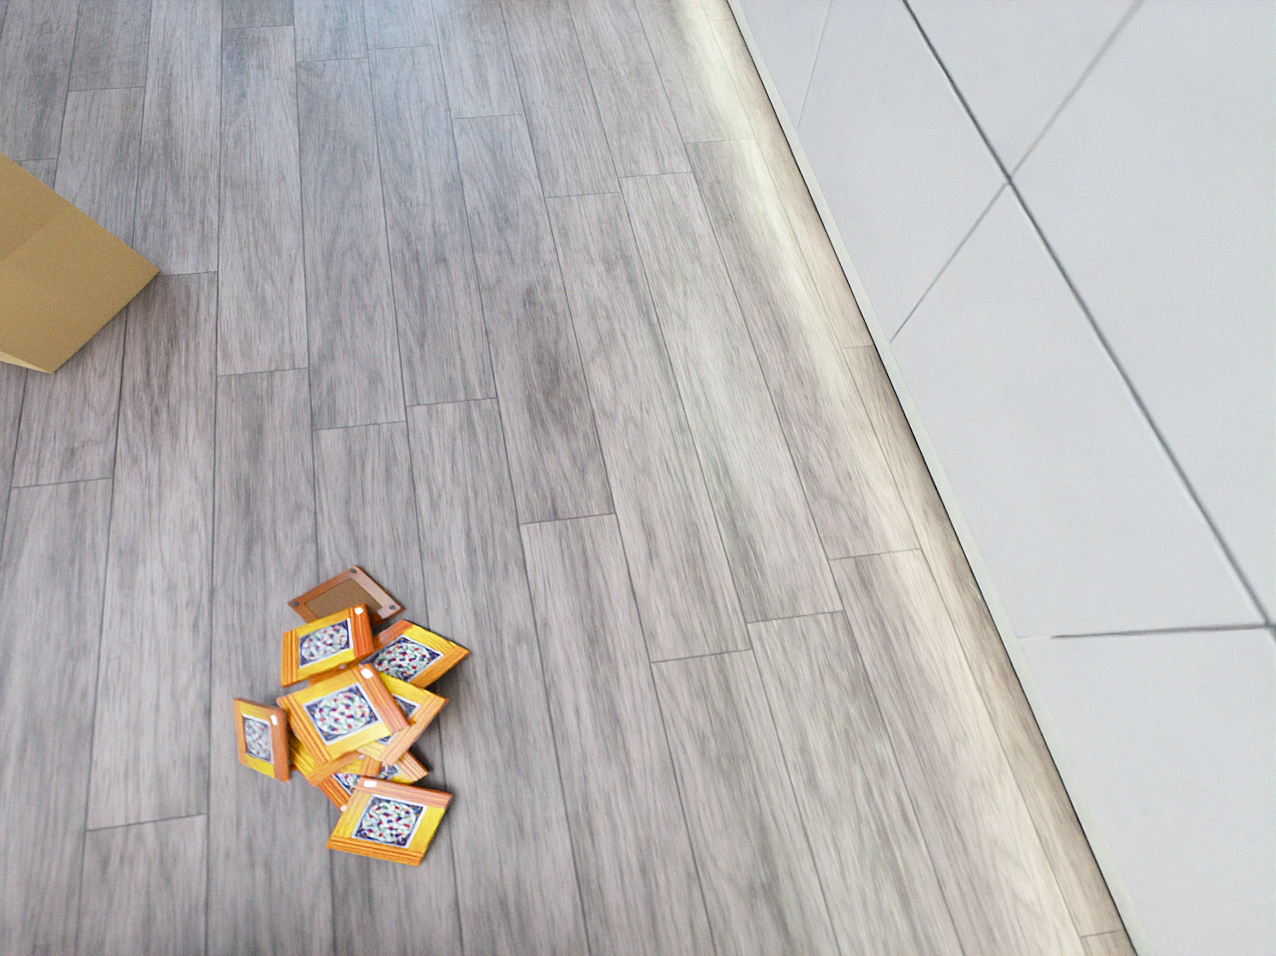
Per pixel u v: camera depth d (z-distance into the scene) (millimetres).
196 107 828
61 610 585
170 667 569
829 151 631
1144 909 426
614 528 630
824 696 576
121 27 881
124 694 560
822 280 752
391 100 843
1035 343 405
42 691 559
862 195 585
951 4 409
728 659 586
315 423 663
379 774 528
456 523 627
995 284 430
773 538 631
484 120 834
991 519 499
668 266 753
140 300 714
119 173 782
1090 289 352
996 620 597
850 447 671
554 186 794
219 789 534
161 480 635
